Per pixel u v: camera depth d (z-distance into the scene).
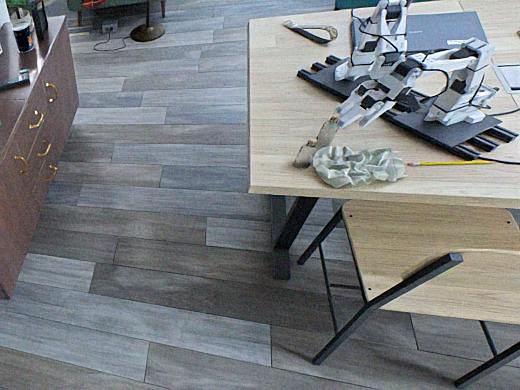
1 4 2.244
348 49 1.325
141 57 2.867
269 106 1.270
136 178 2.188
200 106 2.391
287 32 1.466
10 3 1.954
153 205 2.046
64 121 2.268
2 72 1.901
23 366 1.721
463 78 0.925
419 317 1.424
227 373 1.487
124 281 1.832
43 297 1.899
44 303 1.878
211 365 1.518
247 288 1.657
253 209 1.872
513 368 1.269
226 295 1.664
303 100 1.245
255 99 1.305
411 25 1.280
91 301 1.818
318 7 2.650
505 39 1.171
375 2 1.595
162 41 2.915
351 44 1.336
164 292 1.747
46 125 1.983
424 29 1.254
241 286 1.669
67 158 2.439
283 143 1.166
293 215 1.498
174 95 2.517
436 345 1.361
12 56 1.968
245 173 2.008
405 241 1.176
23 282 1.982
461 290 1.061
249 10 2.846
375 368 1.369
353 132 1.122
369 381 1.352
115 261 1.909
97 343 1.693
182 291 1.727
